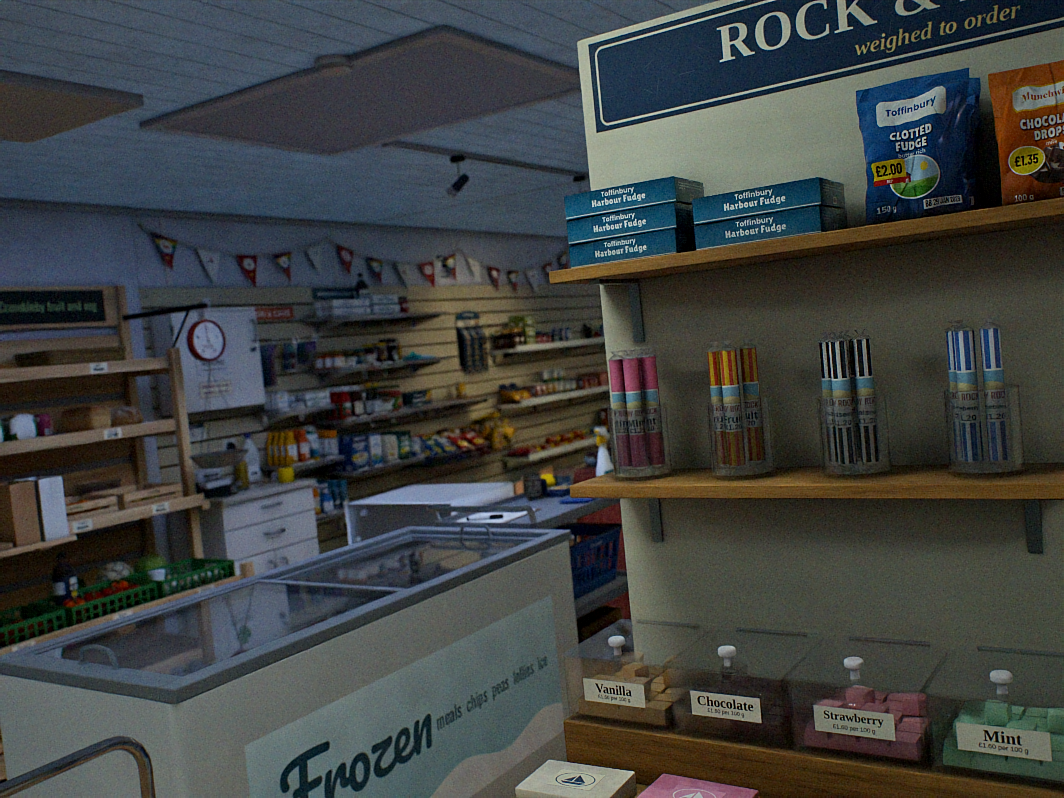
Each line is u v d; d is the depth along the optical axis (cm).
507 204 622.9
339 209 576.4
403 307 638.0
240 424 552.8
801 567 140.5
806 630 141.0
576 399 837.2
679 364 147.6
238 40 266.2
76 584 414.7
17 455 446.3
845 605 137.7
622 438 142.7
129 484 491.5
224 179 454.3
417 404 640.9
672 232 132.4
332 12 251.8
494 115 380.5
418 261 690.0
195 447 527.5
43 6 229.9
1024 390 123.2
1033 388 122.6
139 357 502.7
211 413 537.1
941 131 113.5
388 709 247.0
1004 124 110.2
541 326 811.1
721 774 124.5
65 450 465.0
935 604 131.3
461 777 269.1
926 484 116.1
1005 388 124.3
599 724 134.1
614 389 142.6
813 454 138.1
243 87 310.9
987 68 122.1
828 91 132.4
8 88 277.0
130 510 435.4
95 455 477.4
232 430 548.0
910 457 131.2
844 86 131.3
